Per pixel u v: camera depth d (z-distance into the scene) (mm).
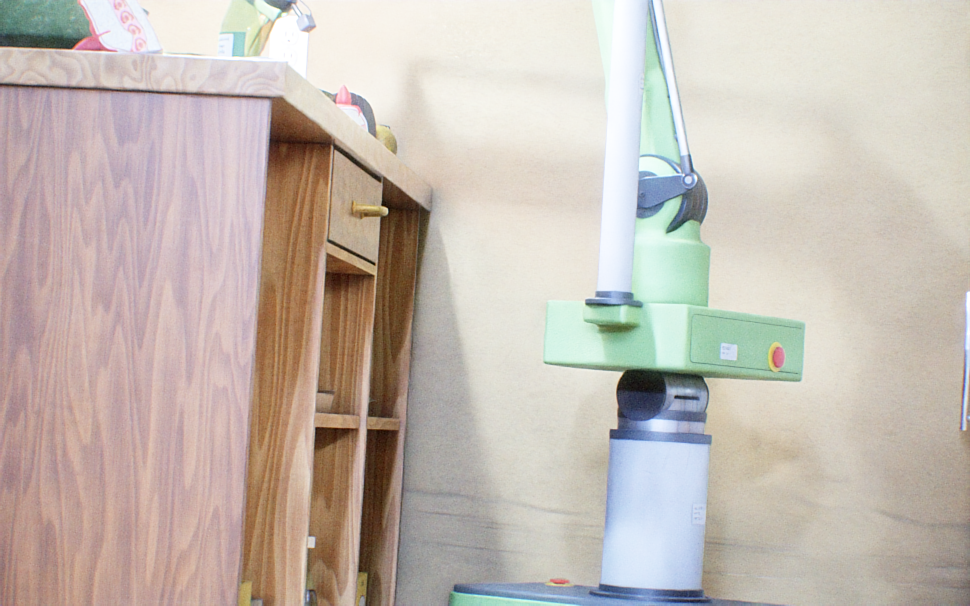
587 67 5064
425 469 5054
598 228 5049
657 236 4434
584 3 5069
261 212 3391
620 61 4290
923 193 5004
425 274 5070
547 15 5074
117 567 3385
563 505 5031
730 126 5038
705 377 4626
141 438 3390
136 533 3385
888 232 5006
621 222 4277
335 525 4480
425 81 5087
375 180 4412
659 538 4393
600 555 5022
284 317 3926
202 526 3379
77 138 3413
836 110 5023
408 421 5061
